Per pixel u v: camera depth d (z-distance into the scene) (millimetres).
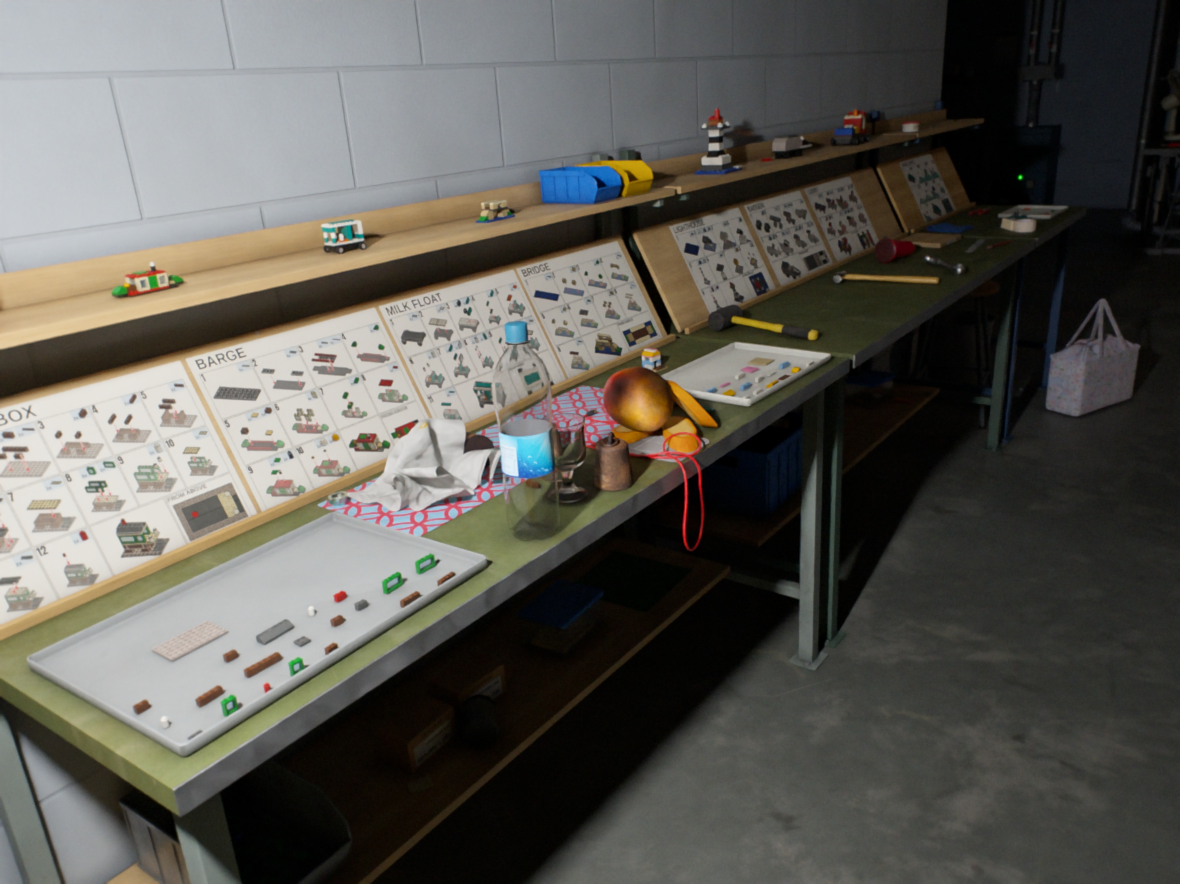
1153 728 2291
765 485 2879
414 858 2036
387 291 2022
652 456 1777
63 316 1327
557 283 2347
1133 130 9599
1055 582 2948
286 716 1097
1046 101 9961
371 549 1485
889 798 2120
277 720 1091
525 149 2297
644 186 2380
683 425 1876
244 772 1061
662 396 1813
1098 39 9528
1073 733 2289
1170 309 5950
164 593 1362
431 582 1372
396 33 1932
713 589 3028
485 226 1972
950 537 3268
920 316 2718
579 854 2018
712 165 2759
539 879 1961
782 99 3319
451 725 2013
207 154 1649
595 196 2222
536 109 2306
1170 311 5905
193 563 1483
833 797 2132
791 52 3315
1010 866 1925
